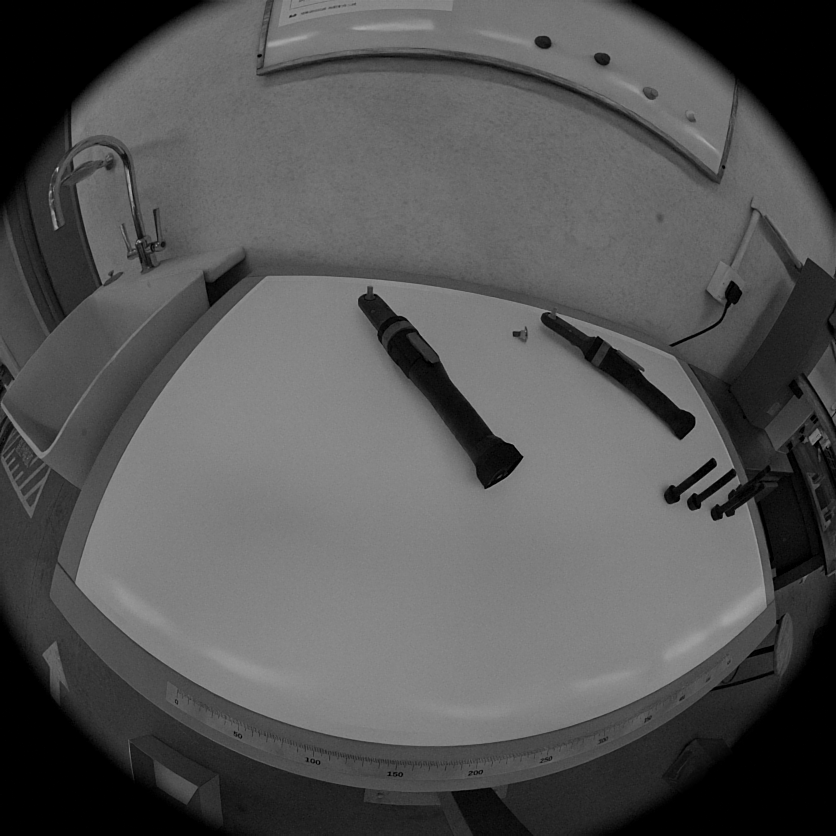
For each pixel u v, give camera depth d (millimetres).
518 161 293
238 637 116
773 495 403
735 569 145
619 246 358
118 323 413
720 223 229
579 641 132
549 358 326
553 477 219
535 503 203
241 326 309
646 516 197
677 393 333
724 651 86
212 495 175
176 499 166
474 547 179
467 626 143
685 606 134
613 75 114
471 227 394
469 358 304
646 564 167
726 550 163
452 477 212
